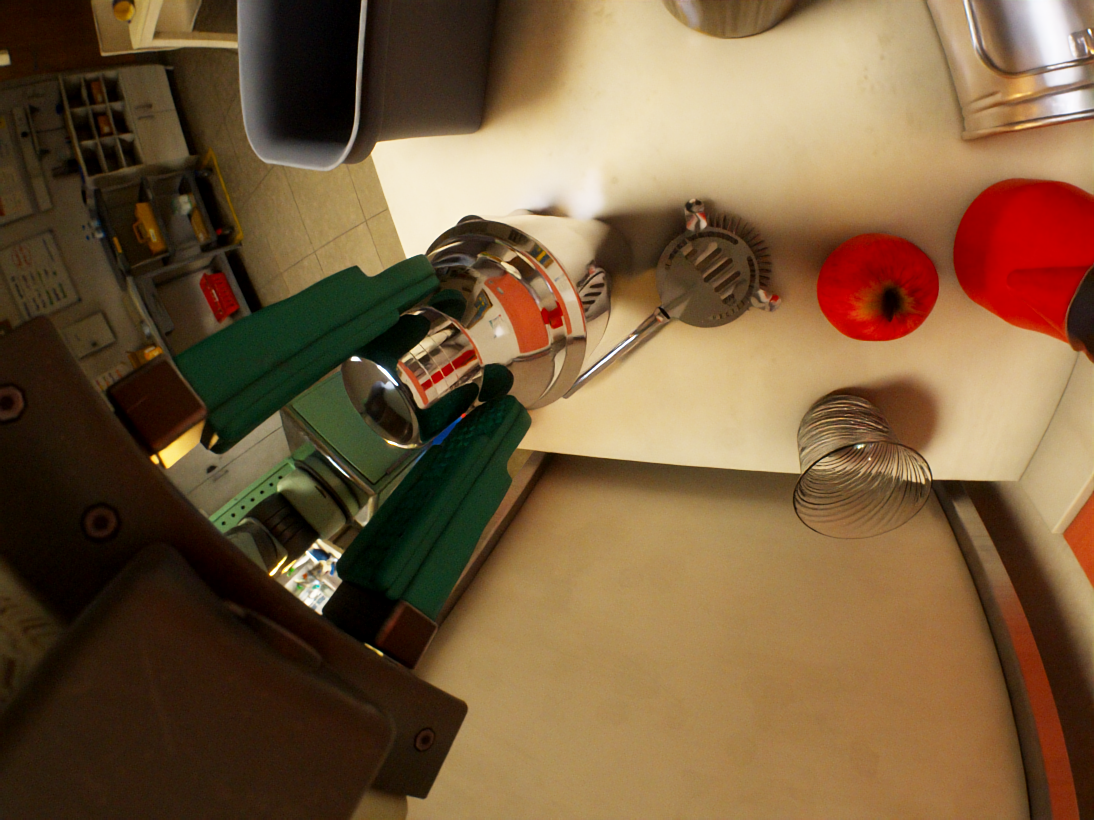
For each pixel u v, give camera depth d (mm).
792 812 100
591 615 247
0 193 815
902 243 127
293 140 170
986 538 159
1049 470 131
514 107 218
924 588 168
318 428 562
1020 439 154
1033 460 149
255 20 121
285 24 134
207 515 2027
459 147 253
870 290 138
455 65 177
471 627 259
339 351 65
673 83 170
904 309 134
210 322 2375
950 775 75
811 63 129
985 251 108
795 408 244
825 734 127
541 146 227
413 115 171
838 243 175
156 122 1519
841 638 170
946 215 132
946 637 135
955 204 126
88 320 1492
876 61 111
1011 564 164
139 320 1849
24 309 1112
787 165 167
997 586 130
